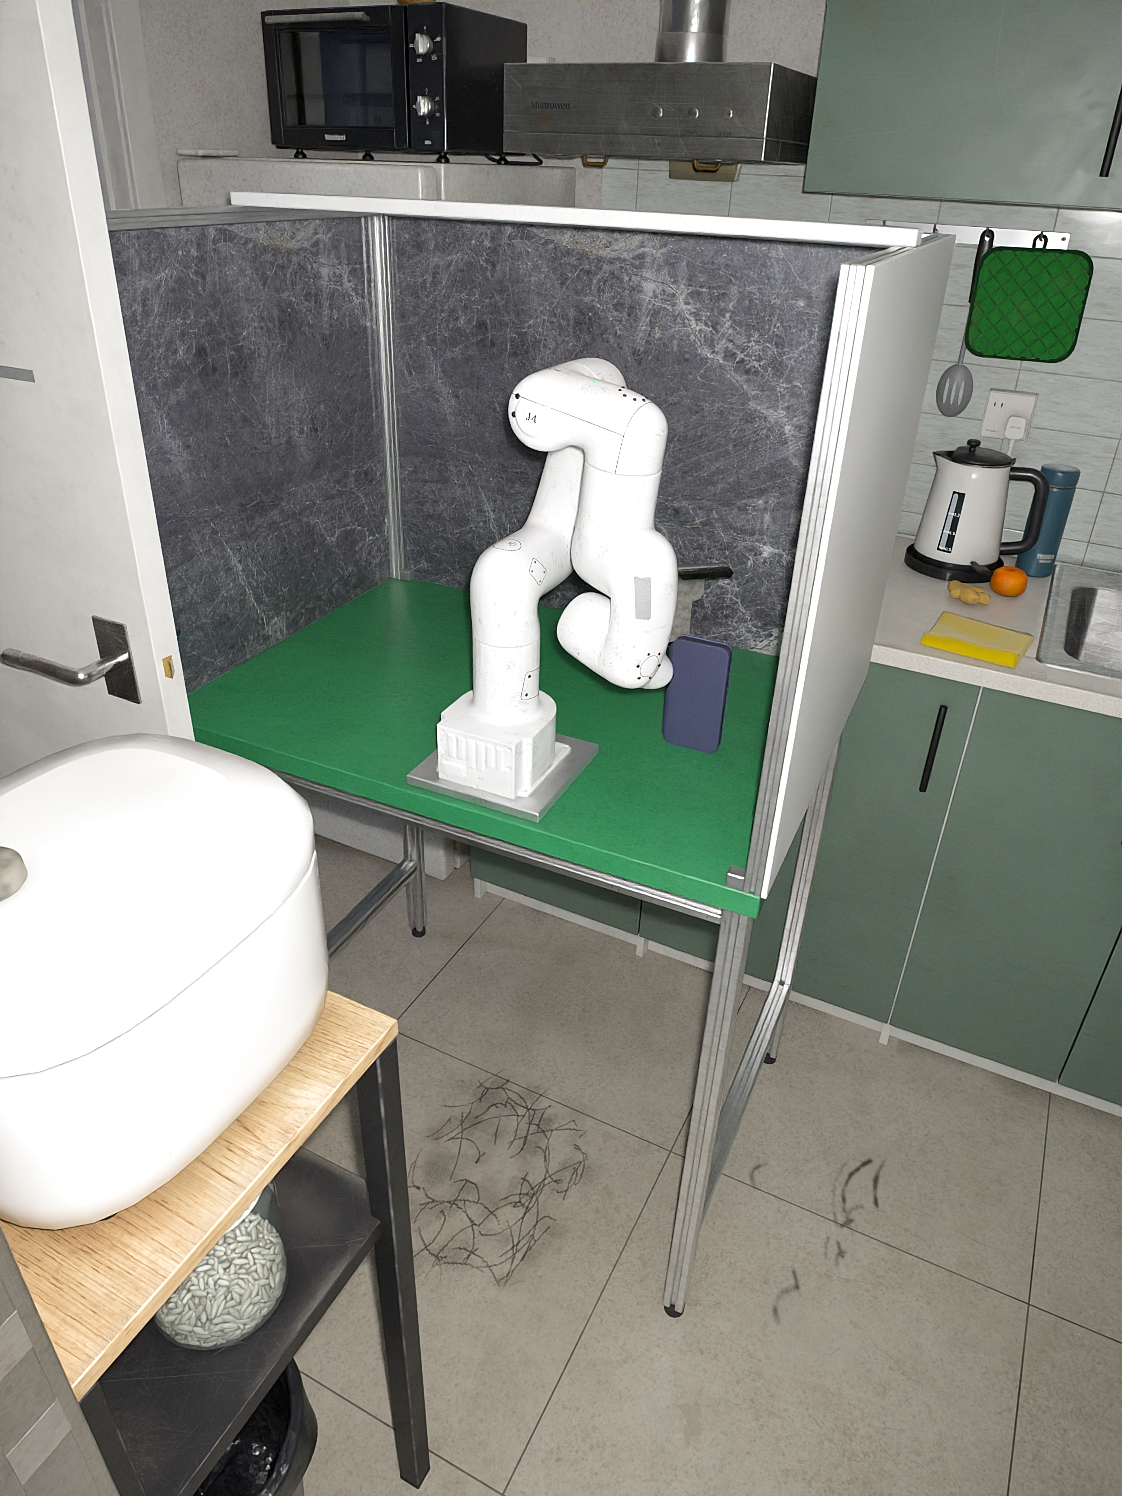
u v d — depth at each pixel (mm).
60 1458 533
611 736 1342
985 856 1679
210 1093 721
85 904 649
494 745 1152
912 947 1826
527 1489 1287
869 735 1679
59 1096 618
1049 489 1804
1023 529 1963
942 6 1405
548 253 1445
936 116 1468
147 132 1744
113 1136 655
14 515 1098
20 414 1021
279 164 1693
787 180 1880
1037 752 1561
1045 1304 1523
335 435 1568
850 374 787
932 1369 1435
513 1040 1958
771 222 1004
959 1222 1642
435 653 1546
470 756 1174
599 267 1423
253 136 1974
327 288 1465
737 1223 1631
